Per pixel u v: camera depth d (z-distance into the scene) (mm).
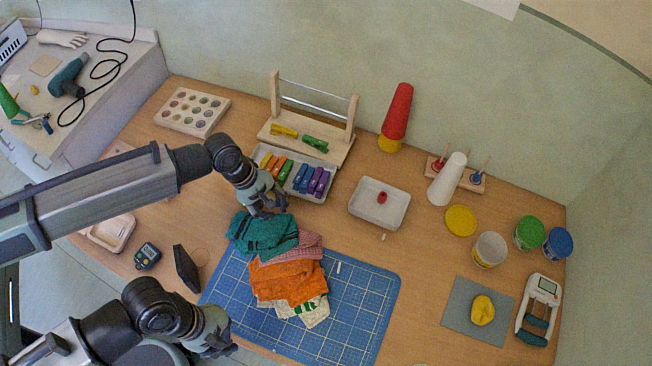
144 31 1118
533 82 759
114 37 1191
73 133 914
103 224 889
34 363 271
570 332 720
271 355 748
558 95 747
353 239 929
